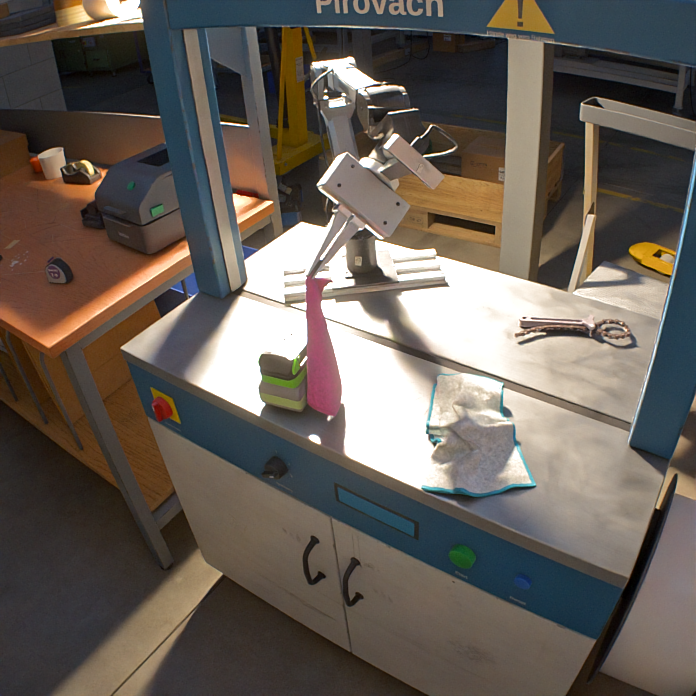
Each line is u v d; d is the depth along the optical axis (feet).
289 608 4.878
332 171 3.004
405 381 3.504
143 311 7.097
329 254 3.087
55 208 5.917
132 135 6.206
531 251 8.304
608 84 18.942
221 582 5.683
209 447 4.003
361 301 4.180
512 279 4.264
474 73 20.308
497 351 3.650
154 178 4.573
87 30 4.450
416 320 3.960
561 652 2.990
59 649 5.096
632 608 3.206
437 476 2.905
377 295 4.224
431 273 4.271
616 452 2.938
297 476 3.520
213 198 3.939
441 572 3.214
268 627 5.274
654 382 2.677
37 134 7.356
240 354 3.820
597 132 4.789
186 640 5.191
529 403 3.278
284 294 4.213
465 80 19.526
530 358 3.574
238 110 18.410
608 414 3.158
